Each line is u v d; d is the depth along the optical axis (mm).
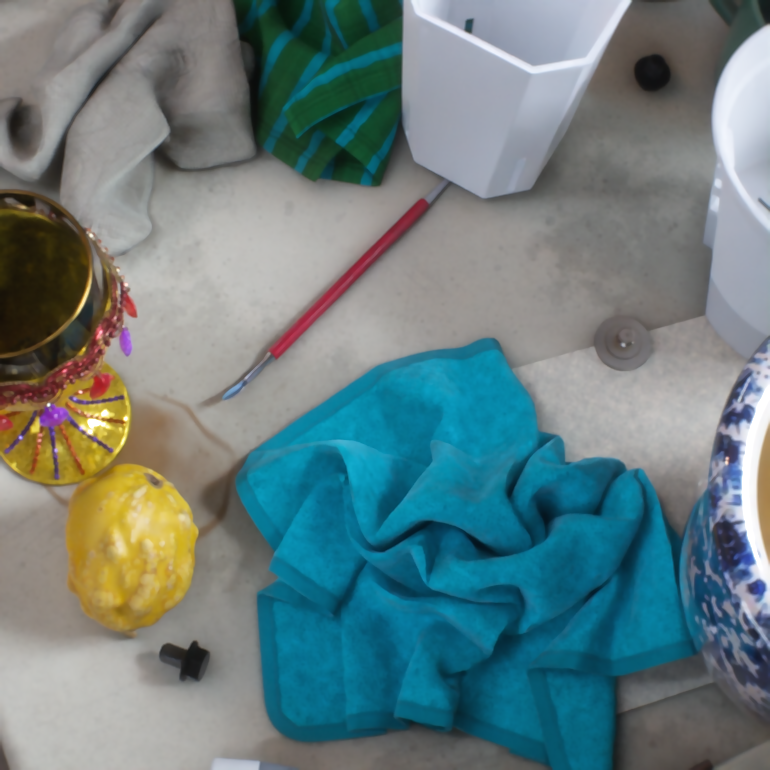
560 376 848
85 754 779
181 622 803
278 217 874
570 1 833
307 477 805
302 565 793
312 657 798
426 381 828
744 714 799
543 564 765
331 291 855
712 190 817
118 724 785
